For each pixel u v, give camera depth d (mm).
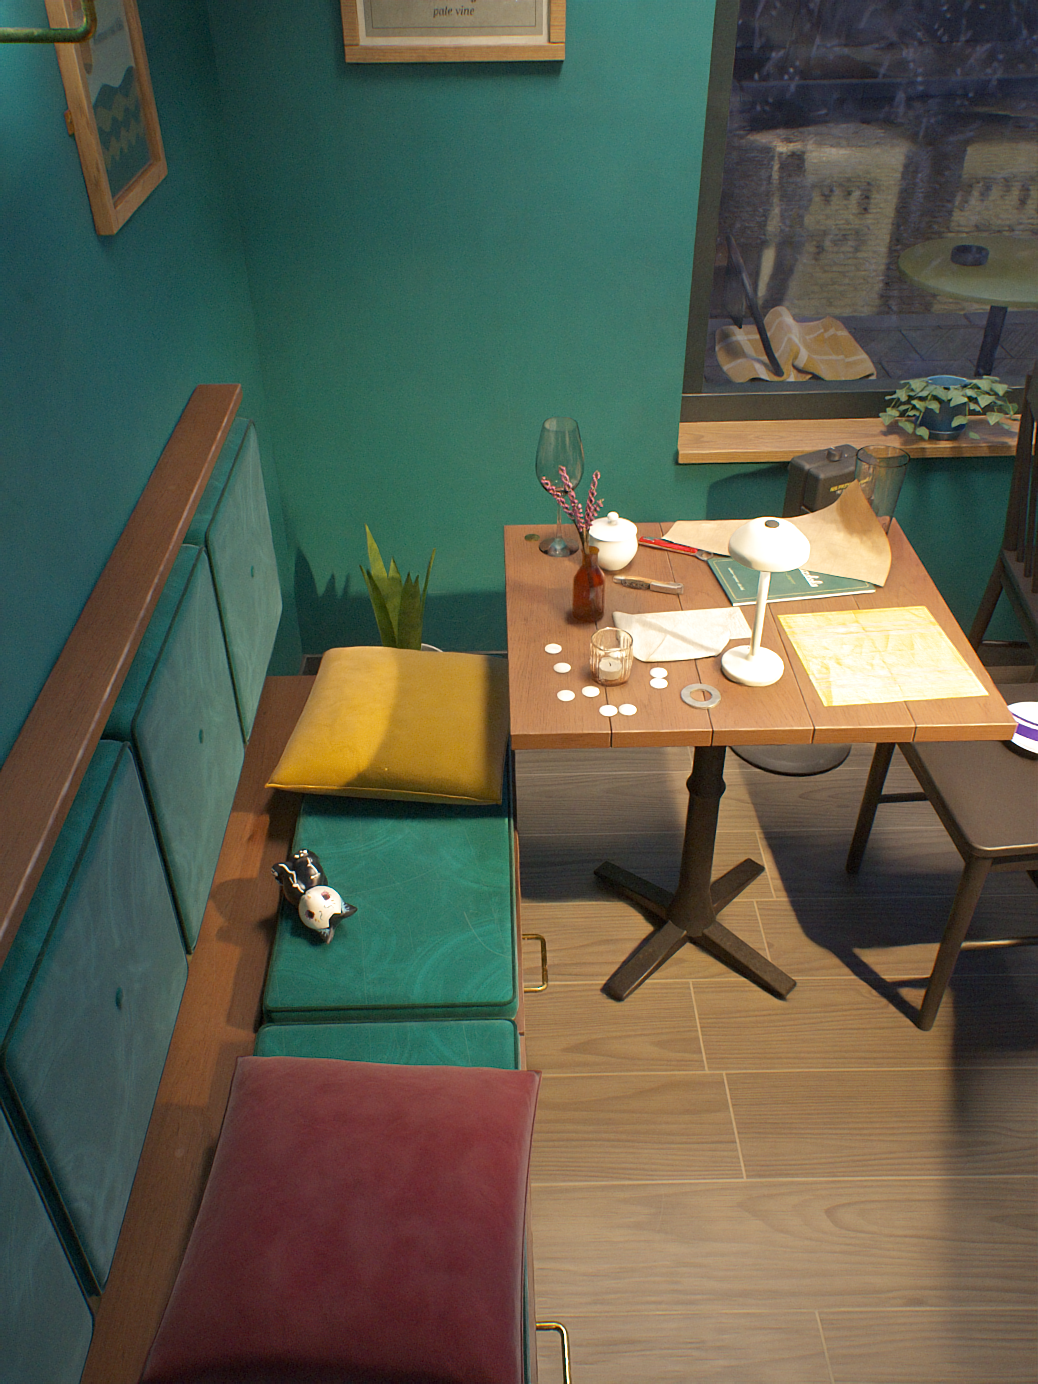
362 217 2321
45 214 1314
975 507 2735
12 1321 954
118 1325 1311
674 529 2061
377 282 2396
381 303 2422
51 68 1348
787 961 2228
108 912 1188
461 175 2279
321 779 1863
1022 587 2445
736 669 1692
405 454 2623
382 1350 1143
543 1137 1935
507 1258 1218
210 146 2098
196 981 1692
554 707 1649
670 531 2055
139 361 1642
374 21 2117
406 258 2369
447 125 2227
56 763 1155
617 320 2453
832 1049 2069
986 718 1620
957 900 1918
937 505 2730
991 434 2658
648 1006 2145
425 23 2120
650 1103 1984
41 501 1277
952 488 2705
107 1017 1181
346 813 1895
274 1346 1145
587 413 2574
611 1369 1650
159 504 1597
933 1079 2020
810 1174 1880
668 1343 1677
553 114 2219
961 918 1927
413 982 1617
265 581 2019
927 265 3337
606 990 2176
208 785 1598
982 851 1831
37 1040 1006
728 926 2299
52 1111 1038
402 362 2497
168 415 1780
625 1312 1711
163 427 1751
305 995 1601
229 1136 1328
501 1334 1159
